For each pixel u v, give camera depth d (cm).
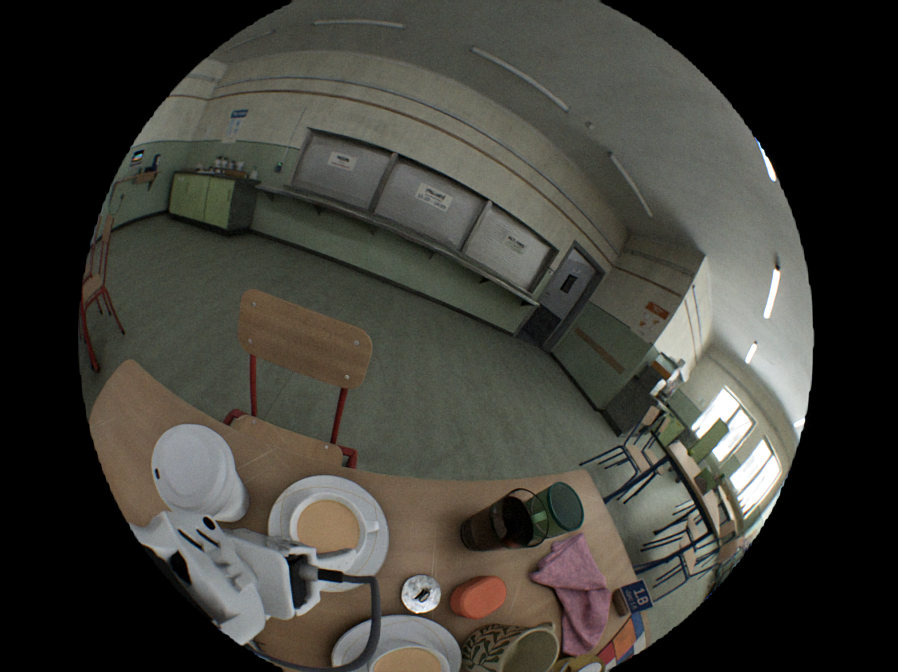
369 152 193.6
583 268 349.2
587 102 86.9
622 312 266.1
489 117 168.9
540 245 289.9
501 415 155.3
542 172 210.5
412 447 97.4
